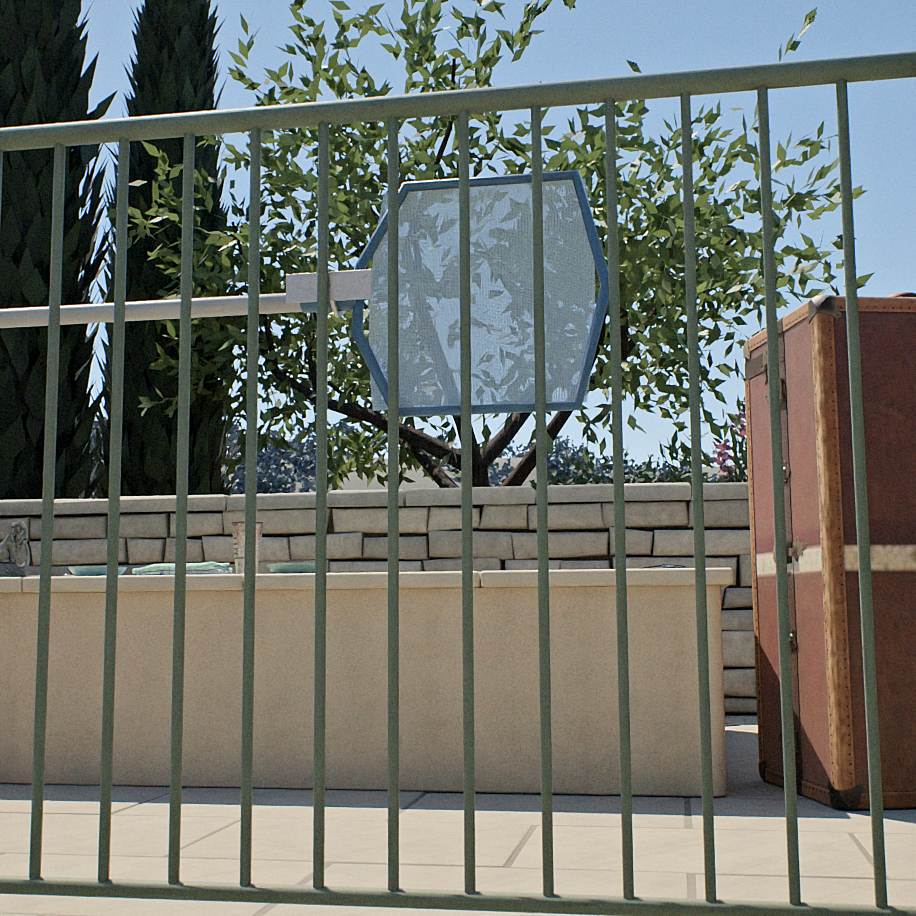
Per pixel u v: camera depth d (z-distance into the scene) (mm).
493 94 1587
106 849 1570
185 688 2990
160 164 8832
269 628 2970
